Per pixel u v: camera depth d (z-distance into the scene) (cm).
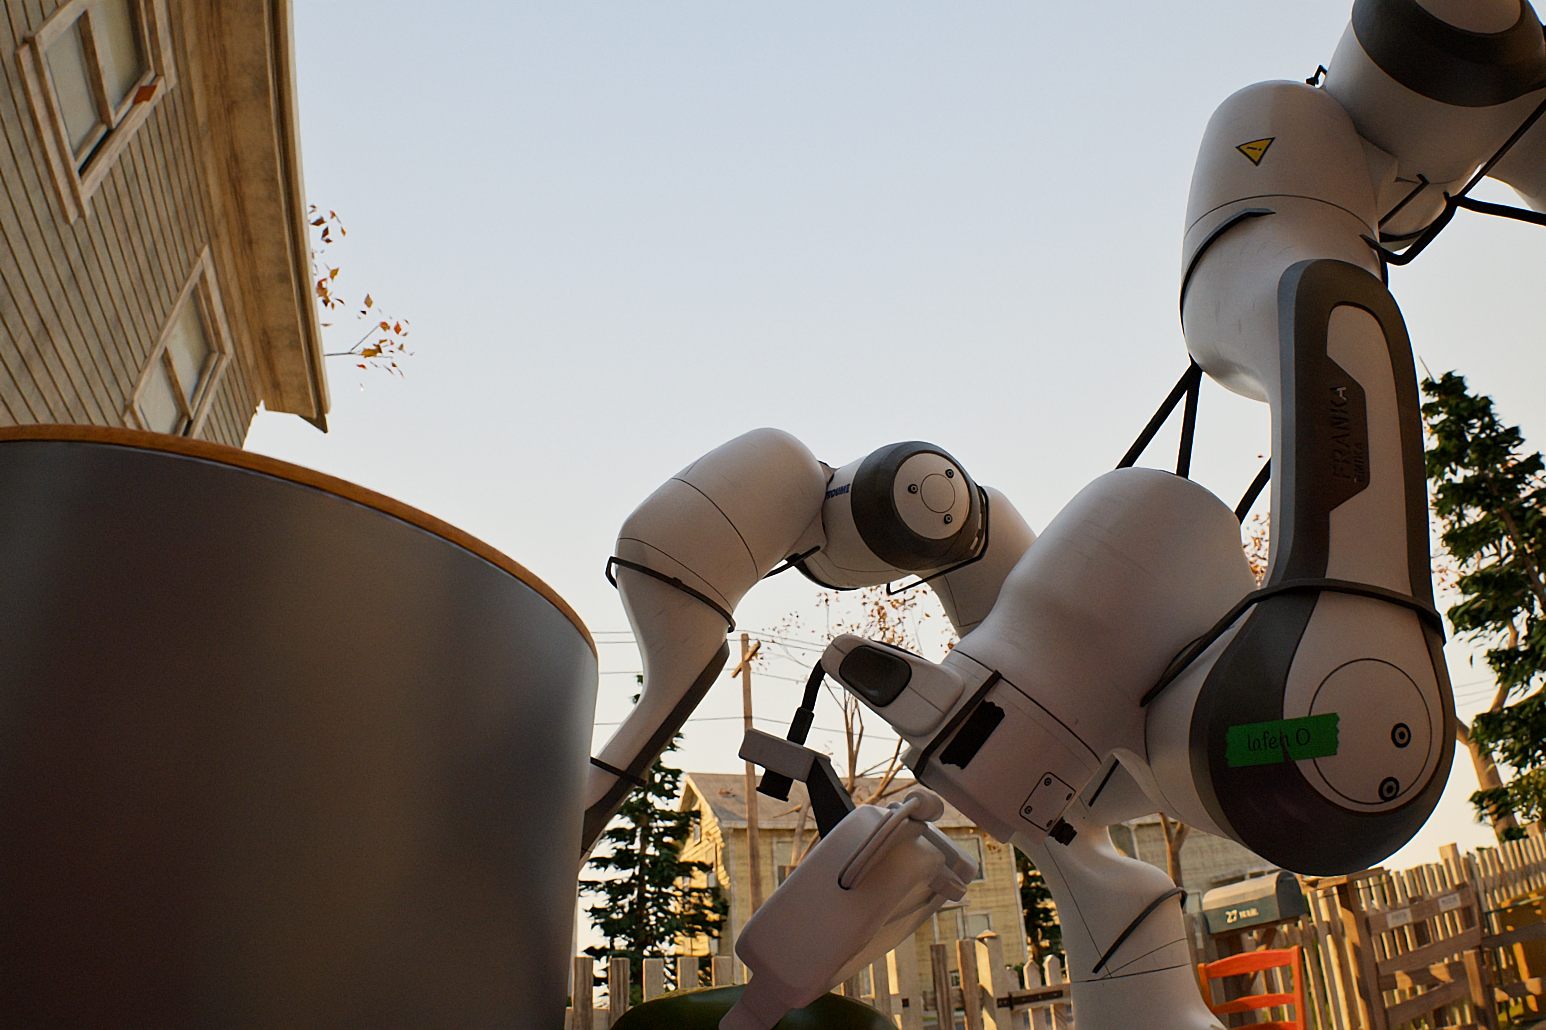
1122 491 36.1
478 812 18.5
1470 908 395.7
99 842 12.4
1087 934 65.4
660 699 59.5
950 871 37.5
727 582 62.4
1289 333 31.0
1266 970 346.8
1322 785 23.6
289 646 15.9
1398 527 26.6
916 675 36.4
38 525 14.3
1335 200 35.5
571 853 22.9
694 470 65.0
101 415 386.9
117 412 404.9
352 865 15.3
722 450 66.5
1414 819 23.6
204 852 13.4
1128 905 64.4
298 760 15.3
